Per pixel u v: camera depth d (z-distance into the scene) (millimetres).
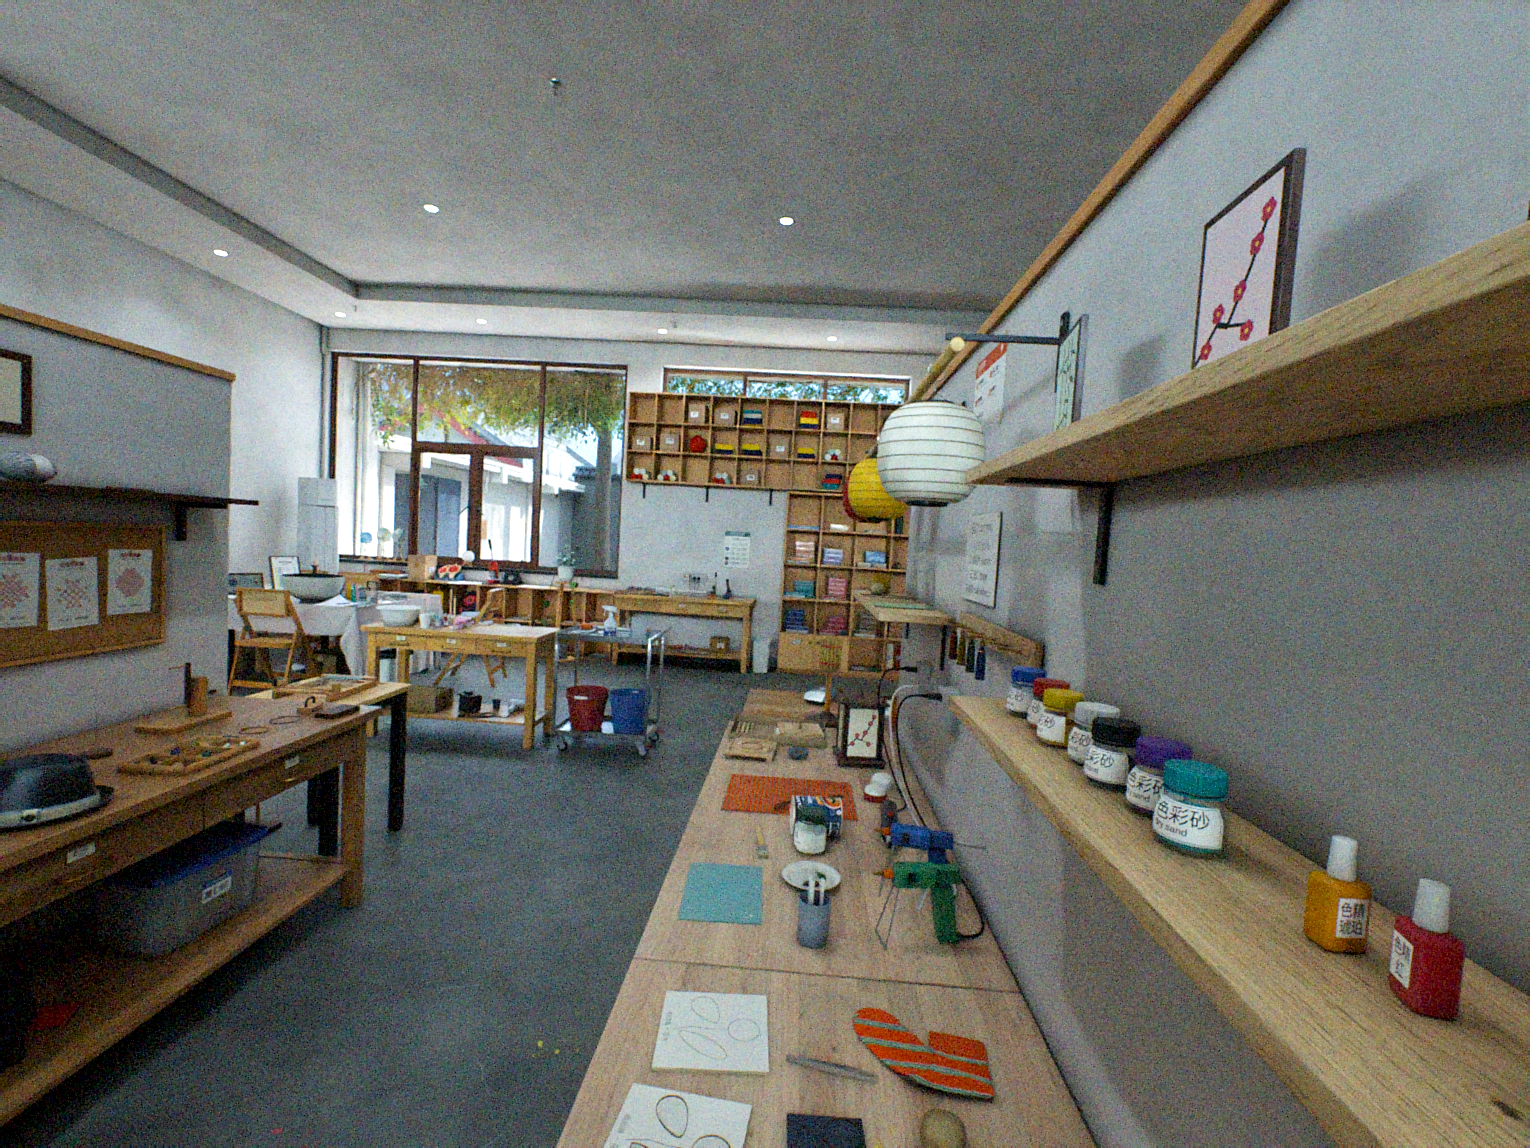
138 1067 1833
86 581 2150
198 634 2579
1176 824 509
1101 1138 809
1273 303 465
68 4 3337
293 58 3635
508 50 3477
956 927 1216
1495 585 391
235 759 2013
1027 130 3881
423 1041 1984
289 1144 1636
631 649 7863
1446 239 435
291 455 7927
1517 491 382
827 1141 786
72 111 4253
